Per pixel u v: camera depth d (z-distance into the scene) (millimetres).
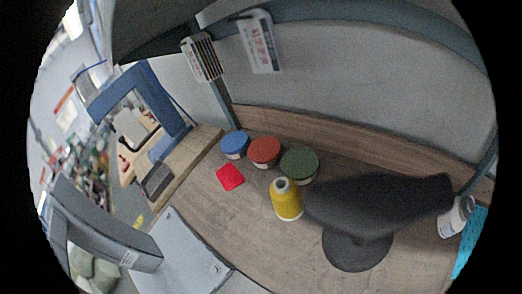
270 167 377
